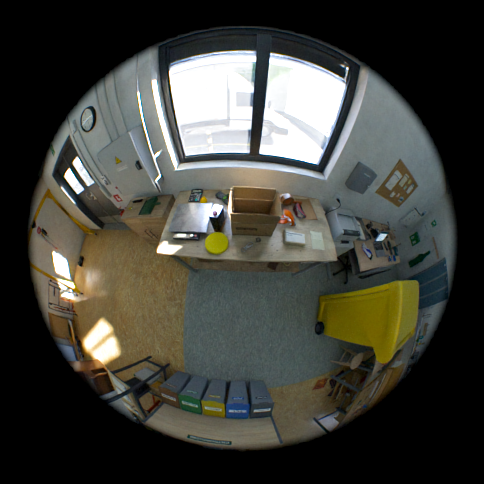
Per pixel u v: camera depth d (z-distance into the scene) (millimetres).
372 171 607
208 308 1451
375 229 1238
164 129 571
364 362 616
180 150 840
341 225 995
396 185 603
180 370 937
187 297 1498
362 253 1057
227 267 1502
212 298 1517
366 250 1053
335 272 1691
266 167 930
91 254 1591
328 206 1255
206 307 1455
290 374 958
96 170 607
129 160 580
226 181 1077
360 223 1250
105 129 273
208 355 1129
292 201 1022
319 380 789
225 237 891
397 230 1400
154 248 1799
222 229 955
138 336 1086
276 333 1308
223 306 1475
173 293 1504
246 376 979
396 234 1555
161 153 741
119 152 479
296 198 1144
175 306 1421
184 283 1584
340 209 1095
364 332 524
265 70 242
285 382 884
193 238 880
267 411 347
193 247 880
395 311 298
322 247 906
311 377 867
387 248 1068
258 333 1313
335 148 690
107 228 1951
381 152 433
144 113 371
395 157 360
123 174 677
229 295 1546
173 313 1371
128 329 1097
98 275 1411
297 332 1298
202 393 572
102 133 300
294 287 1603
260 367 1058
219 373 990
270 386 864
